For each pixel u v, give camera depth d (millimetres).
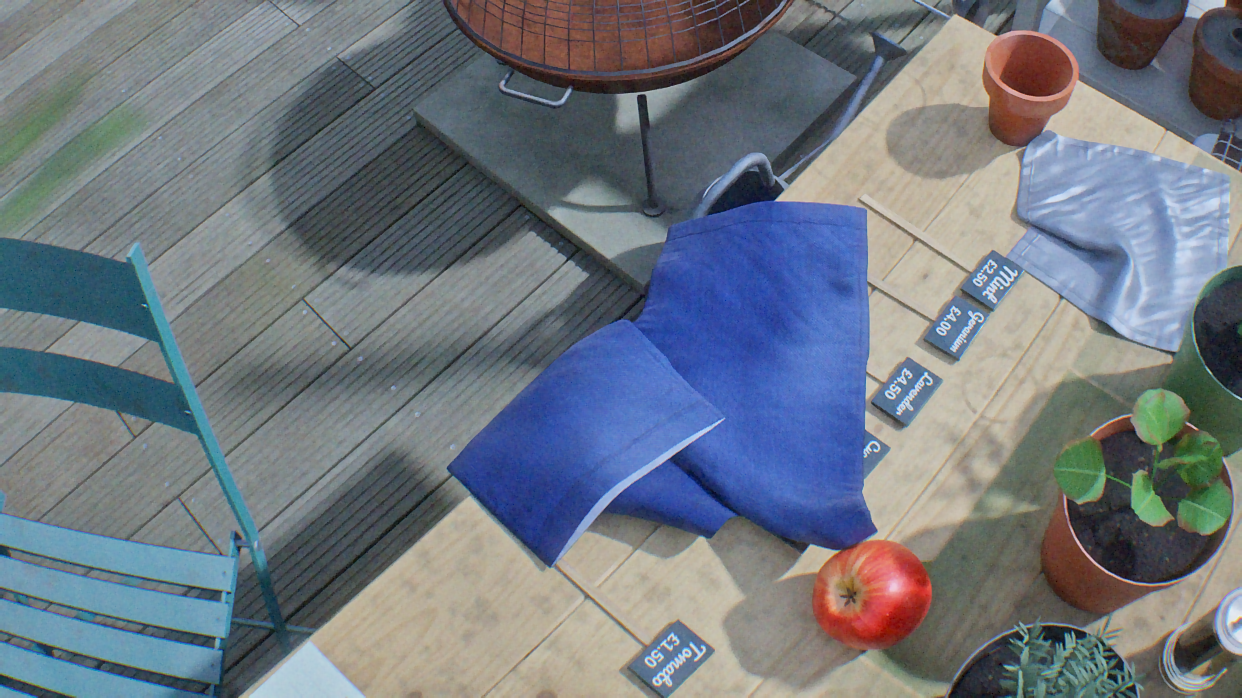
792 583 697
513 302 1714
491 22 1765
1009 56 974
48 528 942
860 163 969
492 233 1813
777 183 1627
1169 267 864
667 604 689
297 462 1501
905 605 613
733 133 1910
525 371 1622
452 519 737
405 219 1836
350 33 2179
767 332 845
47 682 810
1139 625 644
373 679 642
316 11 2232
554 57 1782
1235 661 560
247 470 1486
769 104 1956
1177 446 591
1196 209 908
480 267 1763
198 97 2062
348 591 1352
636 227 1772
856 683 638
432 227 1823
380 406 1576
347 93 2056
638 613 684
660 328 850
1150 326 826
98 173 1919
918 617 621
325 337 1665
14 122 2025
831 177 959
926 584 632
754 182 1675
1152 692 604
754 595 691
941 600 678
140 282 793
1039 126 950
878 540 660
